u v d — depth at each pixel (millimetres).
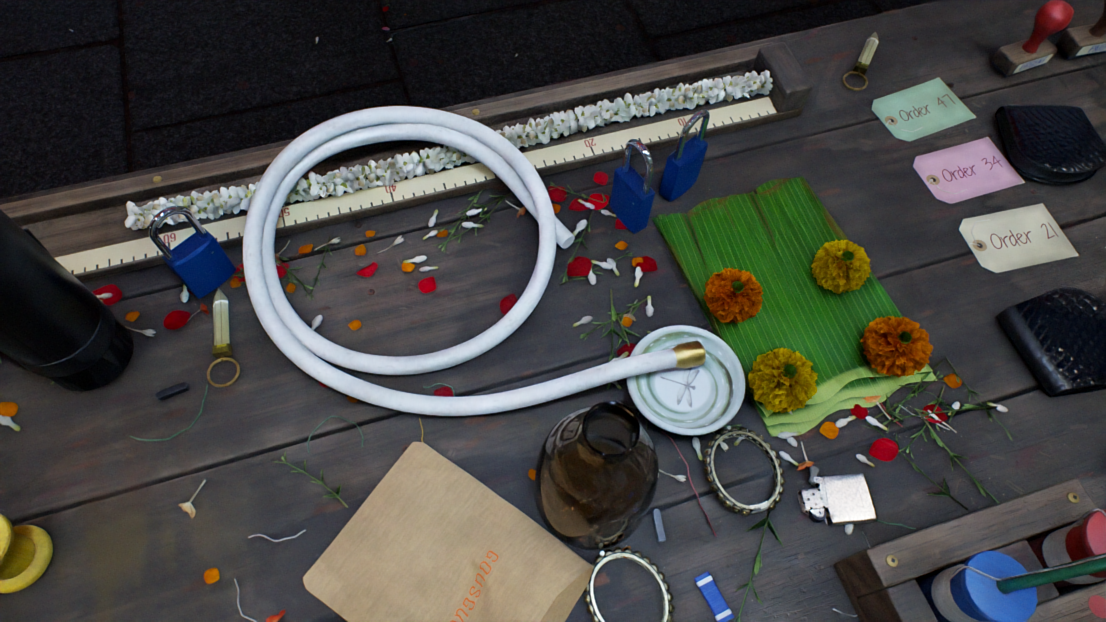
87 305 539
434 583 520
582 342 625
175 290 638
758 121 742
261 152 680
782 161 727
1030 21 836
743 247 671
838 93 775
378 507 539
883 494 569
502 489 562
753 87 735
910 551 488
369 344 618
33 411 582
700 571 538
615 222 686
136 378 597
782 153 732
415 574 518
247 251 608
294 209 667
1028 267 675
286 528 544
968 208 705
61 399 587
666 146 729
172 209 557
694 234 678
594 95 731
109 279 642
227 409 587
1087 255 683
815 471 568
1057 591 479
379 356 597
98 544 535
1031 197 714
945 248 682
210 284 628
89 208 655
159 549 535
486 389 608
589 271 655
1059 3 735
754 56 759
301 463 568
